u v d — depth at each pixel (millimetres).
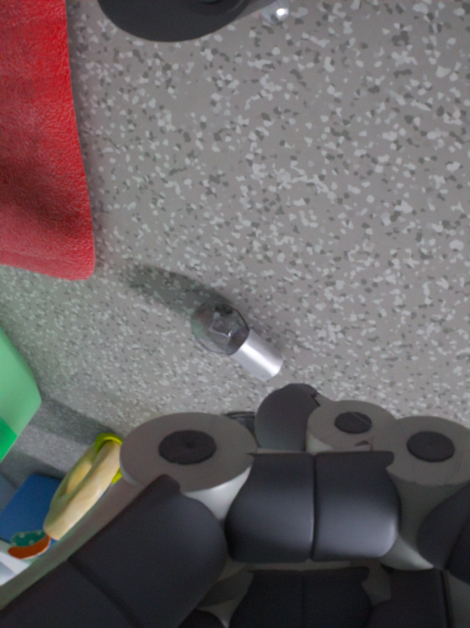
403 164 167
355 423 143
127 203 222
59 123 191
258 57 159
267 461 84
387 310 210
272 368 238
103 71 181
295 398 158
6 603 55
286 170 185
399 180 171
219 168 194
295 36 150
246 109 174
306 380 256
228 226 211
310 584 94
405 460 83
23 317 311
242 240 214
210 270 231
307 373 252
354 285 208
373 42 142
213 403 296
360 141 167
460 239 176
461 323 200
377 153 168
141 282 251
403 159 165
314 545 81
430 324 206
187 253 229
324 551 81
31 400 340
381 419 144
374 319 216
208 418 96
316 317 227
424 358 219
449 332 205
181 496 77
